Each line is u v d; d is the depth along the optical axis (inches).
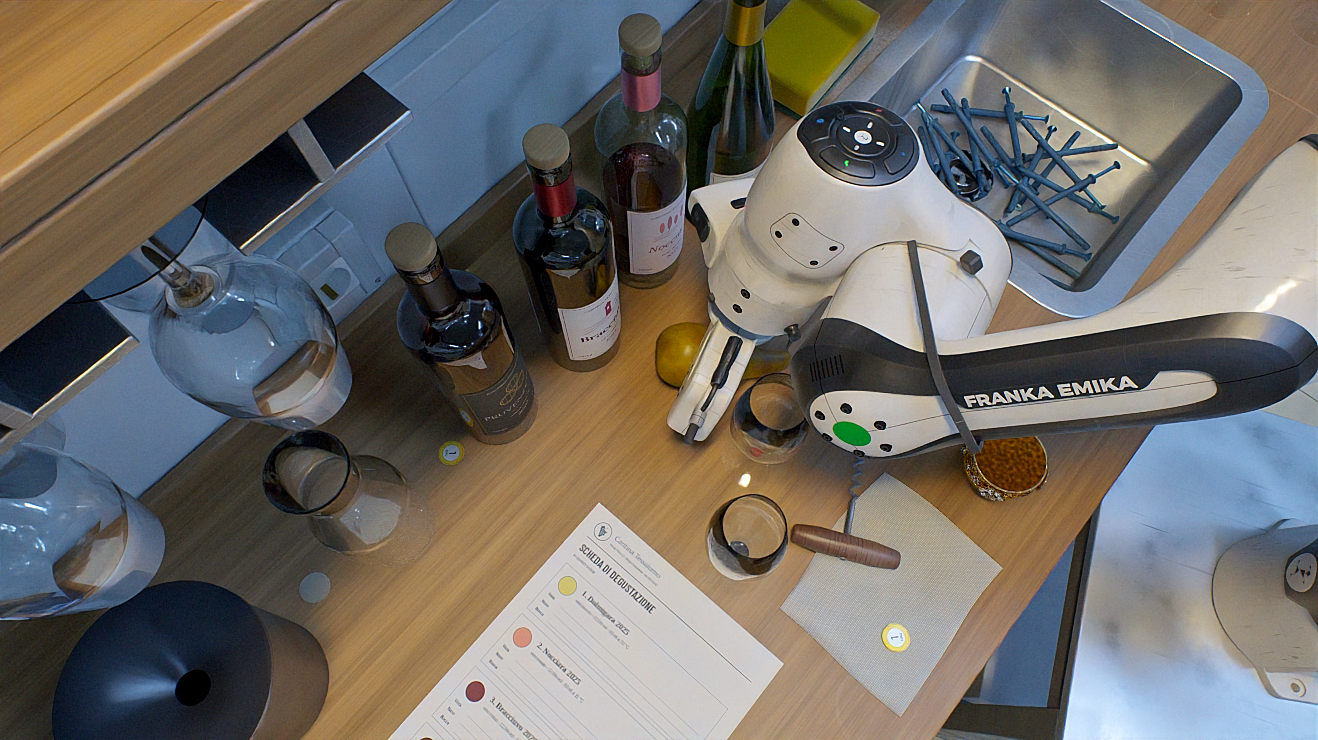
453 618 28.21
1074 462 30.33
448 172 28.96
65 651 27.77
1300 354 14.33
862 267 20.60
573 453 30.27
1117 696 33.25
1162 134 40.57
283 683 23.26
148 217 8.26
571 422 30.69
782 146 19.99
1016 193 40.35
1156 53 37.88
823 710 27.29
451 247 30.89
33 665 27.61
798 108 34.80
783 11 35.38
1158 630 34.15
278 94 8.50
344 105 10.46
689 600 28.44
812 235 20.11
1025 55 42.59
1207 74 37.01
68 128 7.15
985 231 20.55
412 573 28.72
